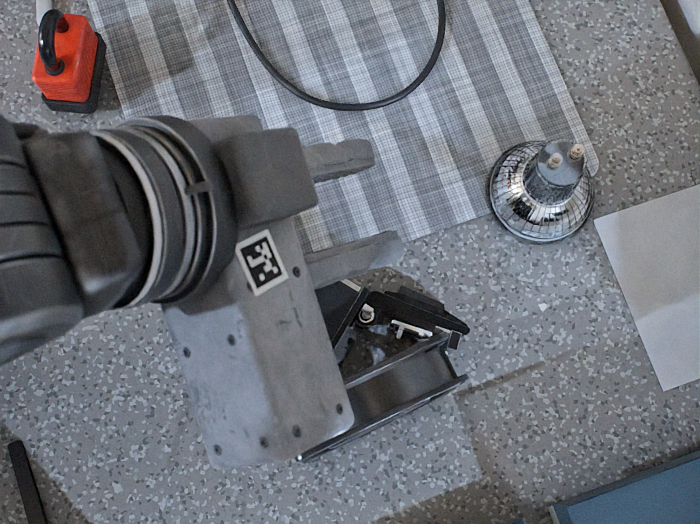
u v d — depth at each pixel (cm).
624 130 56.7
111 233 29.4
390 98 56.3
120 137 31.1
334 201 55.3
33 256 26.5
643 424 52.8
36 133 31.3
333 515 51.4
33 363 53.1
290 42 57.5
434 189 55.5
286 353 34.5
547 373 53.4
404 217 55.1
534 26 58.0
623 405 53.0
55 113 56.5
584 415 52.9
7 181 26.4
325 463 52.1
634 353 53.7
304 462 49.0
